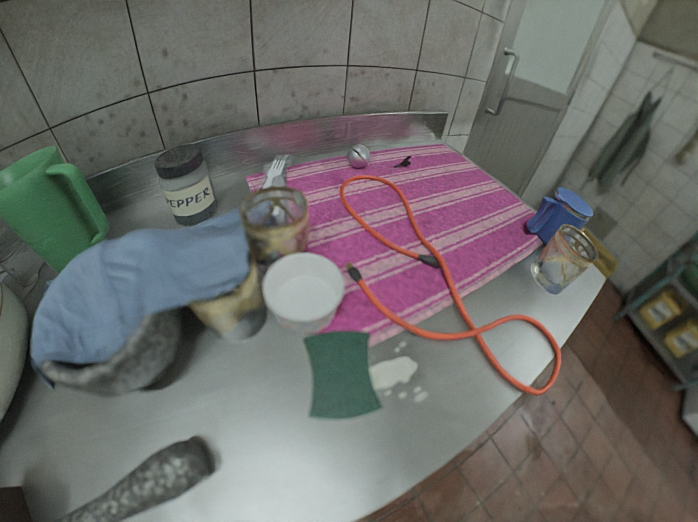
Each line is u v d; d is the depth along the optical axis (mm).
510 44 553
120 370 149
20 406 161
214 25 299
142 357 167
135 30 241
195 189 347
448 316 314
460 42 501
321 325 276
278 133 487
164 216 405
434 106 636
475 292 342
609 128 1161
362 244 383
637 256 1218
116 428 184
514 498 640
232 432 208
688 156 718
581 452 717
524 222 464
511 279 363
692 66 555
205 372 245
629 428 743
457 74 579
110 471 153
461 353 281
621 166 1118
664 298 915
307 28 369
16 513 89
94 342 182
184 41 295
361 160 501
